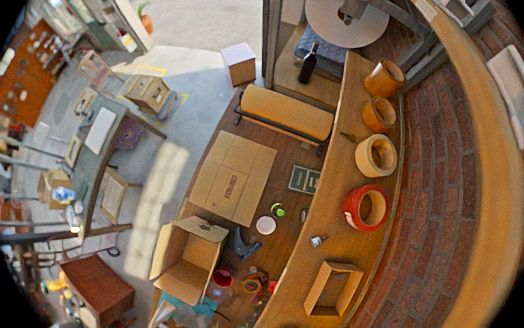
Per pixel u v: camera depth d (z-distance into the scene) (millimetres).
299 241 299
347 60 435
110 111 1012
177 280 501
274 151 876
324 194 324
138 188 1617
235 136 892
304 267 281
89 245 1281
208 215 777
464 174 169
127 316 1014
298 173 834
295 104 706
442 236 175
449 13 80
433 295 117
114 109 1031
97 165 892
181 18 2559
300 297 259
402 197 354
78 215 751
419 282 168
